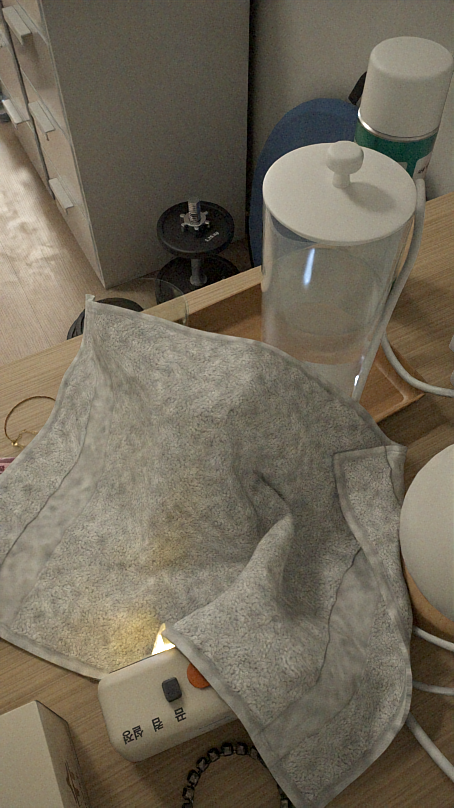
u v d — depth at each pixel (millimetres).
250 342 492
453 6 840
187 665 402
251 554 493
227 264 1558
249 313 649
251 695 388
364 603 473
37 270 1670
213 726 419
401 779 425
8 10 1252
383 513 506
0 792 347
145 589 487
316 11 1101
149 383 473
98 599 485
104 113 1271
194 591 486
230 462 471
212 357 482
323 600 481
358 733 428
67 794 360
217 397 459
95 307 505
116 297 1530
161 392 465
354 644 451
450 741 438
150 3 1153
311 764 416
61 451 561
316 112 1144
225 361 479
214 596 479
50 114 1385
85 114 1254
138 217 1506
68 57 1157
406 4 912
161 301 1493
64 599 484
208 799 420
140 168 1408
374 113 500
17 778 351
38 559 501
